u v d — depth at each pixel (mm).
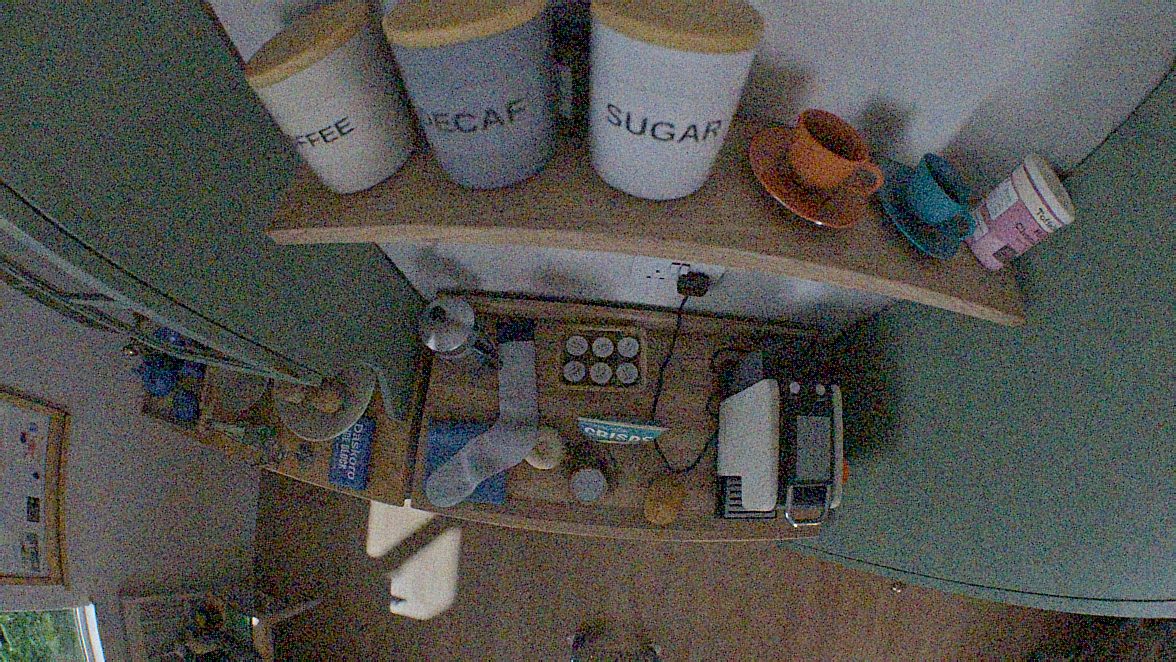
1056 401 223
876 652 1229
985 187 281
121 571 586
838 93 257
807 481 476
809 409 507
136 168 152
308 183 289
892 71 212
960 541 337
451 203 274
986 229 241
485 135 222
